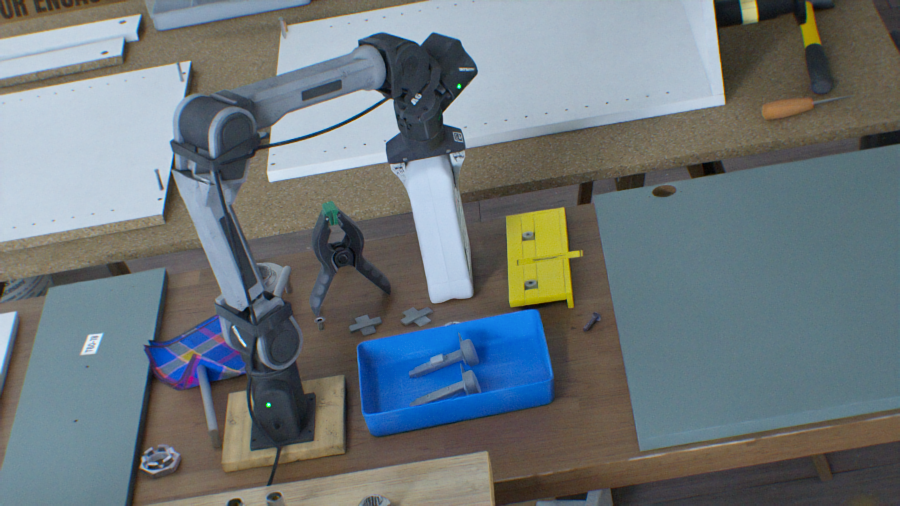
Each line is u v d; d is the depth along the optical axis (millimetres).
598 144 3131
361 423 2570
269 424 2519
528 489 2426
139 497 2516
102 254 3111
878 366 2447
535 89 3288
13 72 3727
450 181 2684
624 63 3312
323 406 2587
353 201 3112
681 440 2411
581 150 3124
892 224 2714
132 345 2792
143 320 2844
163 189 3218
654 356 2550
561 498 3649
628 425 2467
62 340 2836
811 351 2499
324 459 2517
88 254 3118
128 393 2690
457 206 2733
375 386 2628
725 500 3562
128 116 3474
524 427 2501
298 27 3667
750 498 3554
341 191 3147
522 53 3411
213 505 2334
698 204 2848
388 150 2666
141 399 2672
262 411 2509
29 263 3127
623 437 2448
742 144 3052
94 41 3796
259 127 2397
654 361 2541
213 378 2700
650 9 3472
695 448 2405
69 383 2737
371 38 2527
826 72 3151
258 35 3714
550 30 3469
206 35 3757
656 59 3304
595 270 2782
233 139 2349
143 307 2875
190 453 2579
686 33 3367
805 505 3510
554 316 2702
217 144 2338
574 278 2774
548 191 4609
